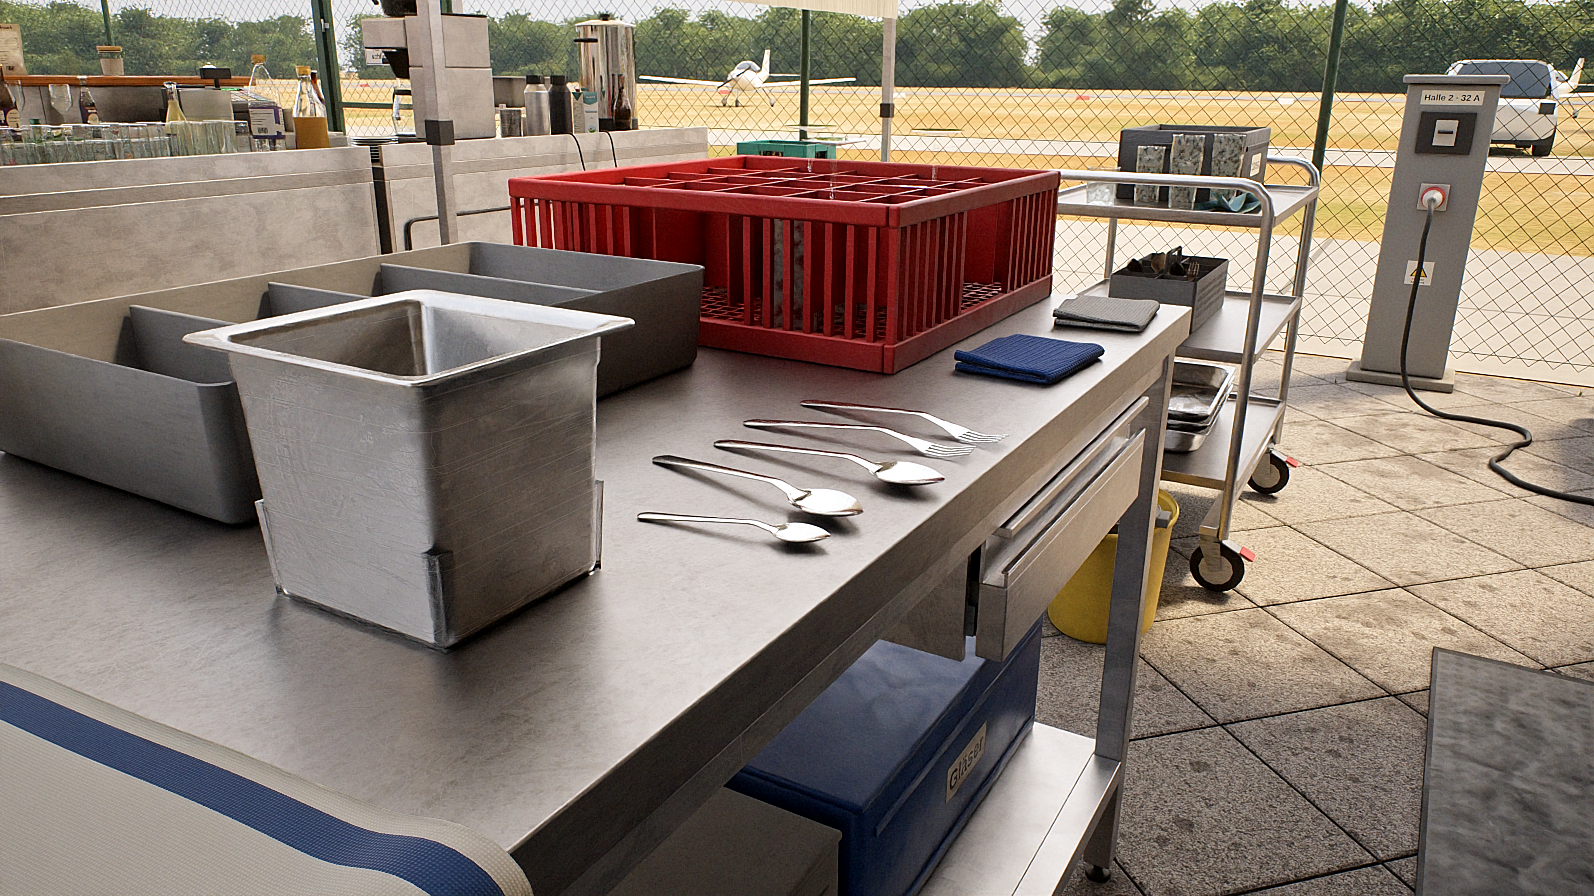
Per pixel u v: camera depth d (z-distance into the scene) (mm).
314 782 457
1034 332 1281
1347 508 3161
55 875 402
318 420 552
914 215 1072
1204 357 2489
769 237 1122
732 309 1333
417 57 3567
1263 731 2075
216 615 600
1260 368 4680
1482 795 1885
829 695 1335
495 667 549
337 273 1100
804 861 1053
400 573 557
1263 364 4745
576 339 573
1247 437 2897
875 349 1093
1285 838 1783
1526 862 1725
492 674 543
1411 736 2064
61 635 577
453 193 3164
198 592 626
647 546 692
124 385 713
